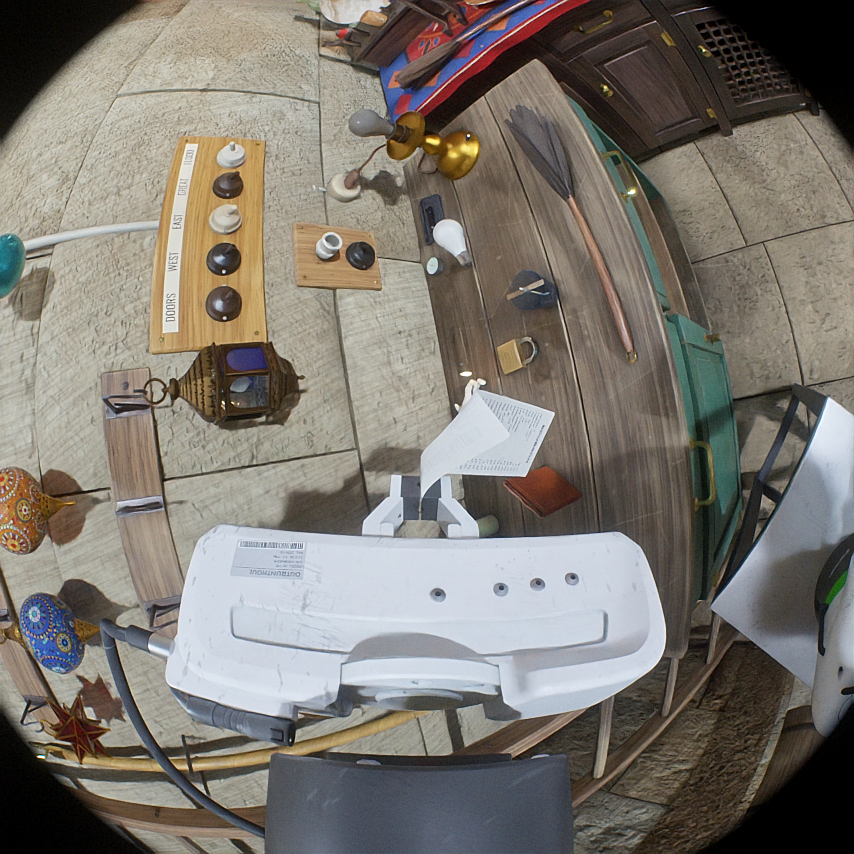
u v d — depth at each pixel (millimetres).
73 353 390
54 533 344
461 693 113
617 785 543
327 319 672
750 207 745
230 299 526
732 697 645
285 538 152
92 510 393
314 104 695
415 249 812
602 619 126
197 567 134
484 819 50
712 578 570
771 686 567
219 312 520
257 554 143
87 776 201
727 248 868
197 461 514
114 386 428
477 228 675
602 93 645
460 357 762
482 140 619
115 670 105
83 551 371
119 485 419
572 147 478
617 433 518
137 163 439
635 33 393
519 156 563
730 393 879
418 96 705
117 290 439
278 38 625
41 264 347
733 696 646
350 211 722
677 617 439
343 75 754
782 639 286
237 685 100
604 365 522
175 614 435
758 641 321
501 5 432
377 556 148
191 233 511
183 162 493
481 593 136
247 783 410
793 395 693
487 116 593
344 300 690
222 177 523
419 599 133
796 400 686
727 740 485
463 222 704
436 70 630
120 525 410
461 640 122
